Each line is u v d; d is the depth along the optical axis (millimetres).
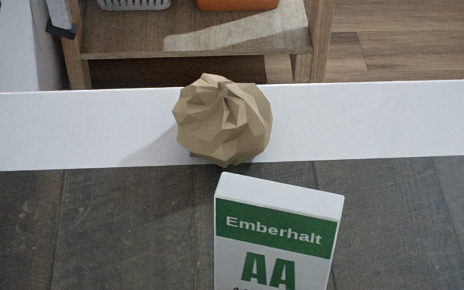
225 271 395
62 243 457
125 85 1925
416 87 567
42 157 508
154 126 531
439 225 473
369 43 2069
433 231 469
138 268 445
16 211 474
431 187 495
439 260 454
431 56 2035
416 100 556
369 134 530
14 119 534
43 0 1567
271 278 389
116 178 495
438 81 573
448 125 538
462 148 522
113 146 517
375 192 491
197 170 502
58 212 474
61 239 459
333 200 349
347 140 525
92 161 506
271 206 346
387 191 492
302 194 352
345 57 2024
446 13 2178
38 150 513
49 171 498
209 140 478
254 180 357
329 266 369
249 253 378
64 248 454
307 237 356
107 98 551
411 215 478
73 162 505
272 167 505
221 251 382
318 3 1613
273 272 385
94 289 434
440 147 522
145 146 517
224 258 386
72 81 1730
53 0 962
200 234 464
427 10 2186
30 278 439
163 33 1727
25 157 508
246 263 385
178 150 515
